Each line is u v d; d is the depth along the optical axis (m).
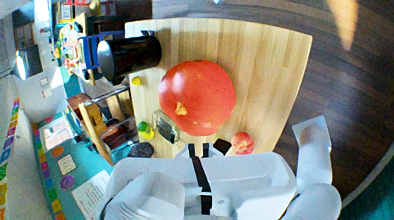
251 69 0.451
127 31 0.744
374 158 0.654
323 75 0.863
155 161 0.164
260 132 0.519
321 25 0.719
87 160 2.934
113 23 2.205
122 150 3.366
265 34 0.376
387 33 0.327
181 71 0.403
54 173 2.390
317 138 0.307
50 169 2.442
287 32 0.333
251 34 0.401
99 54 0.537
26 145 2.251
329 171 0.215
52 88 4.024
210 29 0.474
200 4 1.241
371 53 0.507
